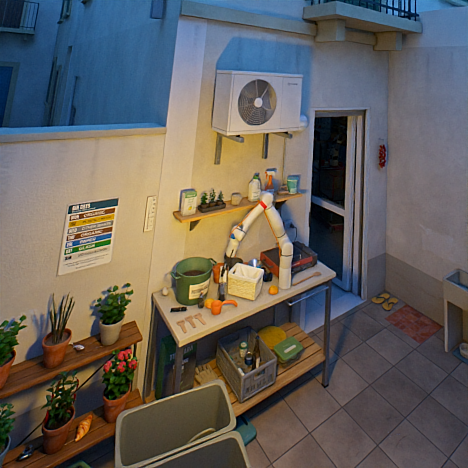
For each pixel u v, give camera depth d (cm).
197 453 145.6
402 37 439.0
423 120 400.5
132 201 245.7
